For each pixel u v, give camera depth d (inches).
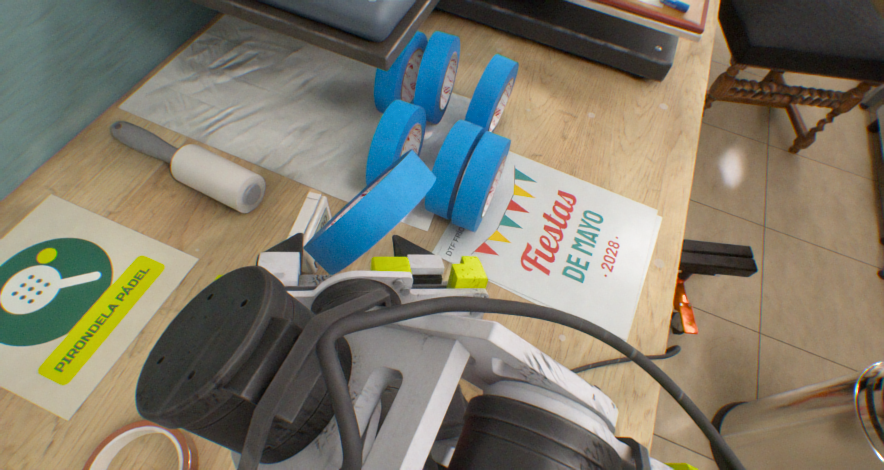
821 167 71.84
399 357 6.18
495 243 22.72
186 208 22.29
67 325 18.96
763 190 68.36
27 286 19.64
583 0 26.22
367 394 6.21
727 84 61.89
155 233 21.47
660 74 28.78
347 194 23.47
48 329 18.82
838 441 34.97
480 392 19.07
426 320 6.15
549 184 24.90
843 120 77.98
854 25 57.59
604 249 23.09
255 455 4.96
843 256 63.45
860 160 73.39
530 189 24.62
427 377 5.70
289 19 18.78
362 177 24.10
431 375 5.69
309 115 25.98
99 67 23.91
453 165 19.50
